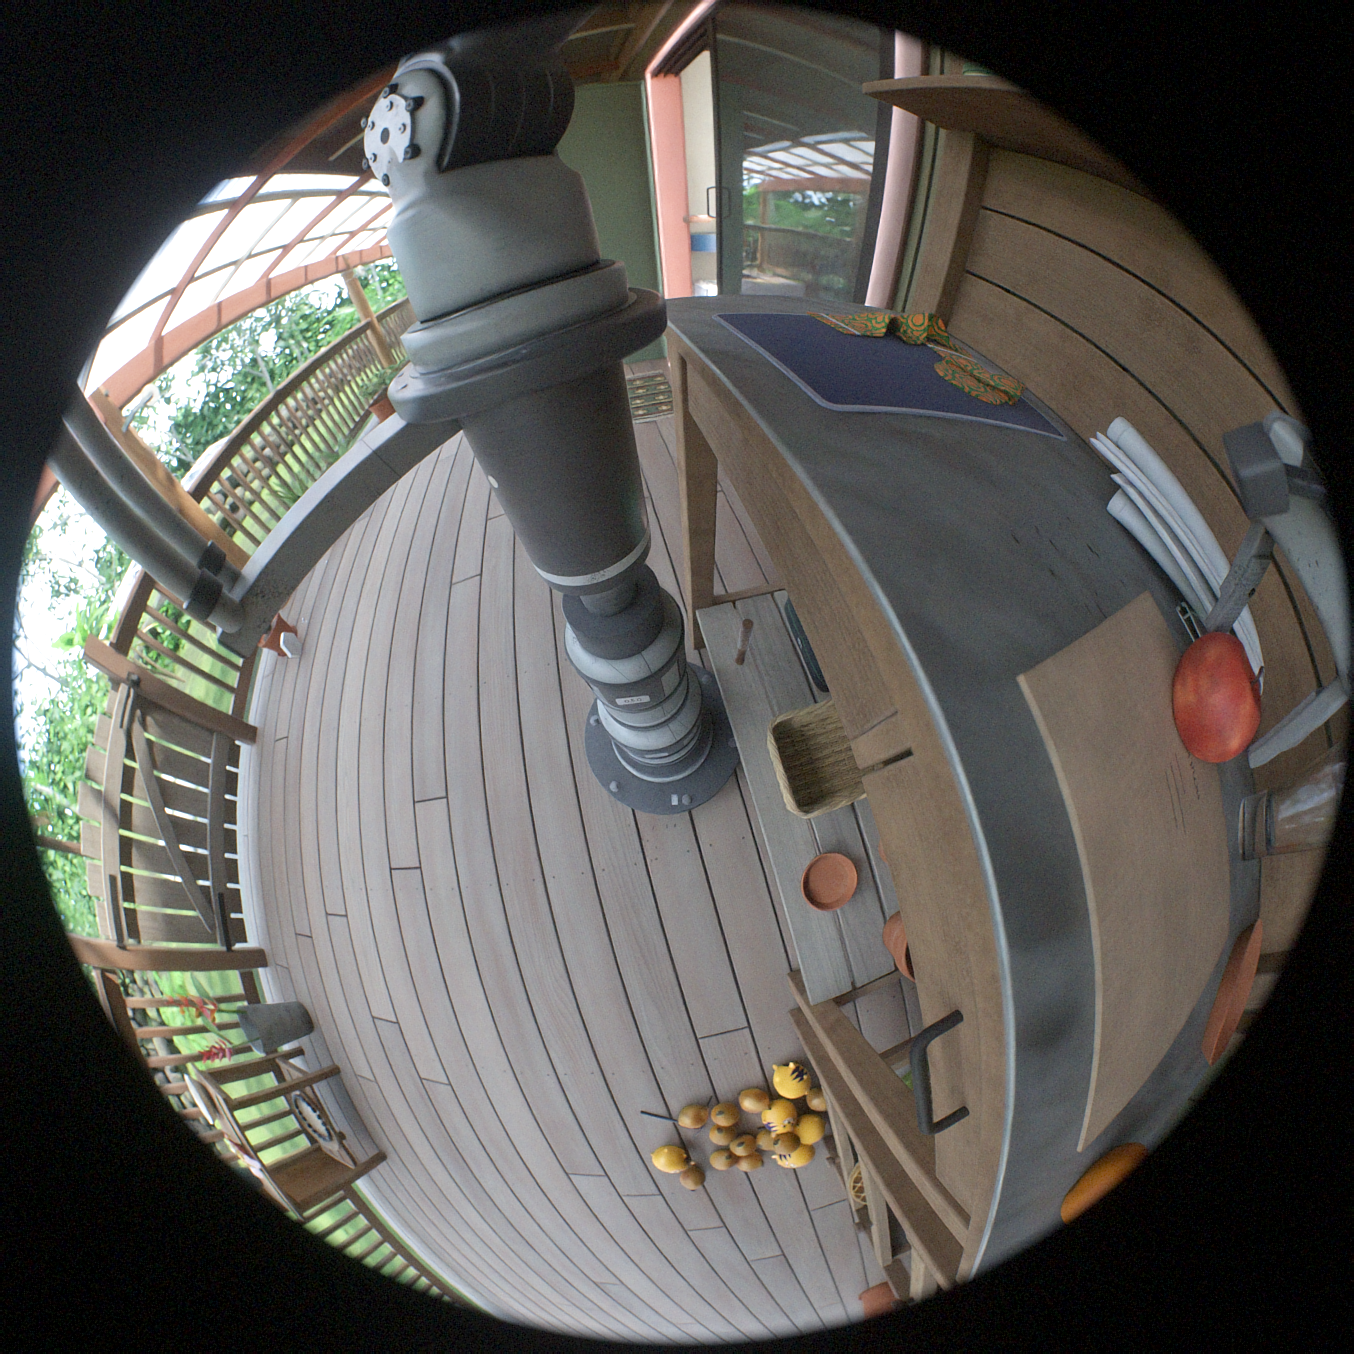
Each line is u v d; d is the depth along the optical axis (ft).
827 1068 1.337
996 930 0.254
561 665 3.618
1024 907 0.250
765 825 2.284
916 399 0.627
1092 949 0.197
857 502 0.480
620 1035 2.204
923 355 0.793
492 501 4.764
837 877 2.086
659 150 2.057
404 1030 2.011
